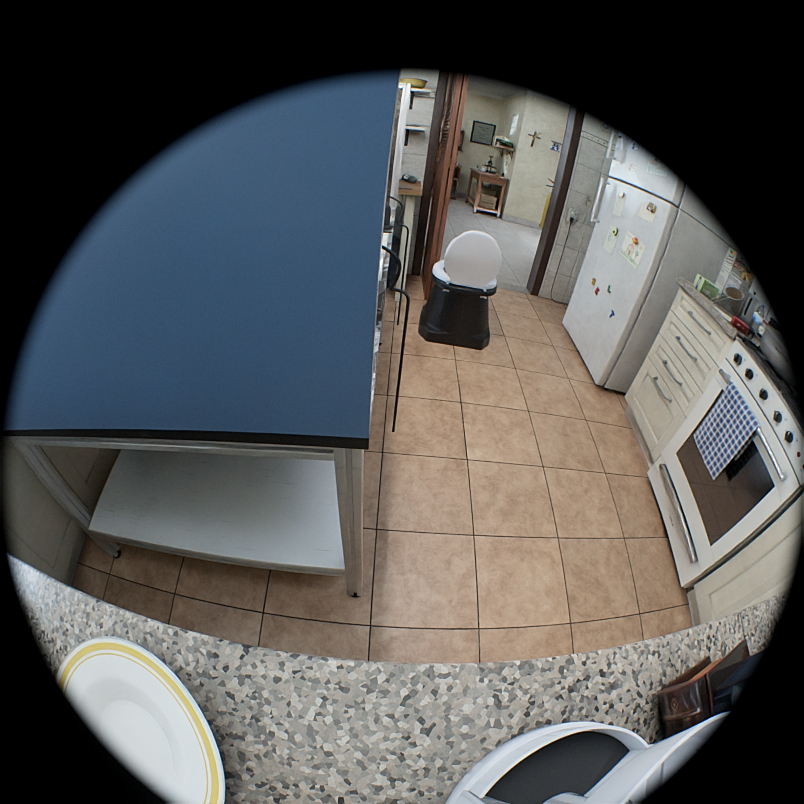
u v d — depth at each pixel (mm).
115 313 306
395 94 161
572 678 189
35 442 504
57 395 392
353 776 147
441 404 1652
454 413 1625
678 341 1183
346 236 280
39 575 172
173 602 993
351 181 234
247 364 396
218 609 1012
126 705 138
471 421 1606
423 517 1297
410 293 2317
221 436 504
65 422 446
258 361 393
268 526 959
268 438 509
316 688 178
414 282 2442
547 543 1274
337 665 188
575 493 1425
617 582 1190
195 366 391
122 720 130
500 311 2302
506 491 1397
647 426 1520
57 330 296
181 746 126
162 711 137
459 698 182
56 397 395
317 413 463
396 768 152
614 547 1282
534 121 2898
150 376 395
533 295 2585
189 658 174
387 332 1976
